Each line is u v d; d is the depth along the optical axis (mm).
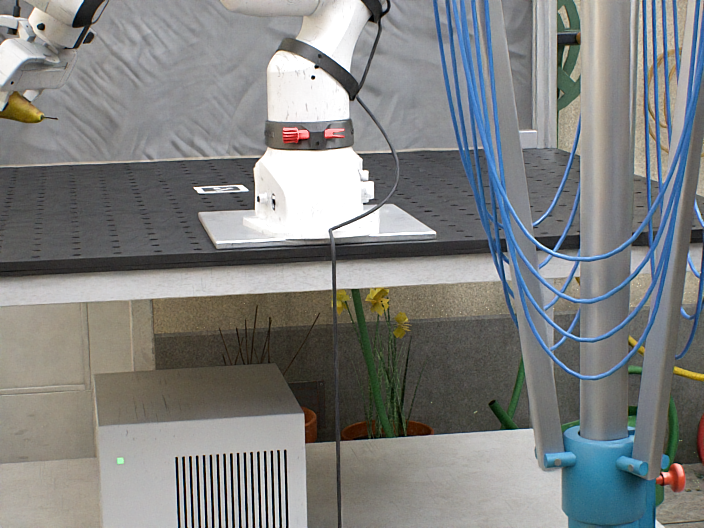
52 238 2257
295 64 2206
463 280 2191
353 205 2171
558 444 1576
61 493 2999
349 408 3733
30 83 2707
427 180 2814
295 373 3698
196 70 3204
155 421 2438
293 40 2224
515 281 1545
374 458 3177
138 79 3174
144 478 2443
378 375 3579
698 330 3850
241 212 2395
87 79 3166
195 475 2455
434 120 3300
